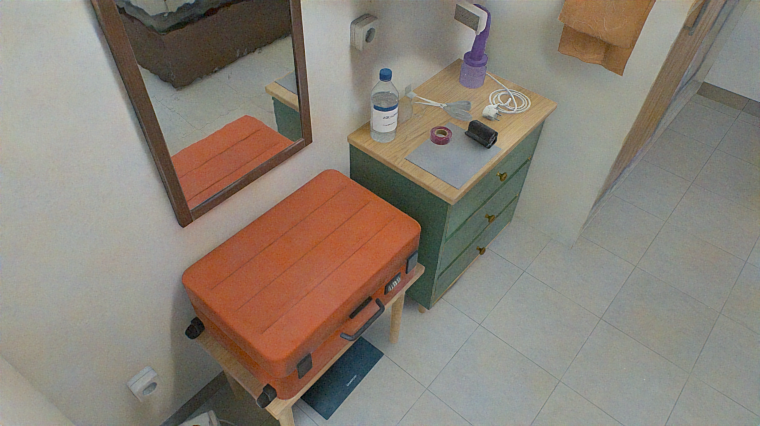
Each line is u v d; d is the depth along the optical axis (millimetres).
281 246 1369
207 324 1371
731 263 2231
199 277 1296
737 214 2419
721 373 1900
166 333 1421
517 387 1832
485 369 1871
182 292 1384
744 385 1874
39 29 812
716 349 1962
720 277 2180
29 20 796
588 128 1872
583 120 1867
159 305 1341
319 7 1241
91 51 887
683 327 2017
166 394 1569
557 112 1917
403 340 1933
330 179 1539
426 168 1516
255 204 1432
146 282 1263
